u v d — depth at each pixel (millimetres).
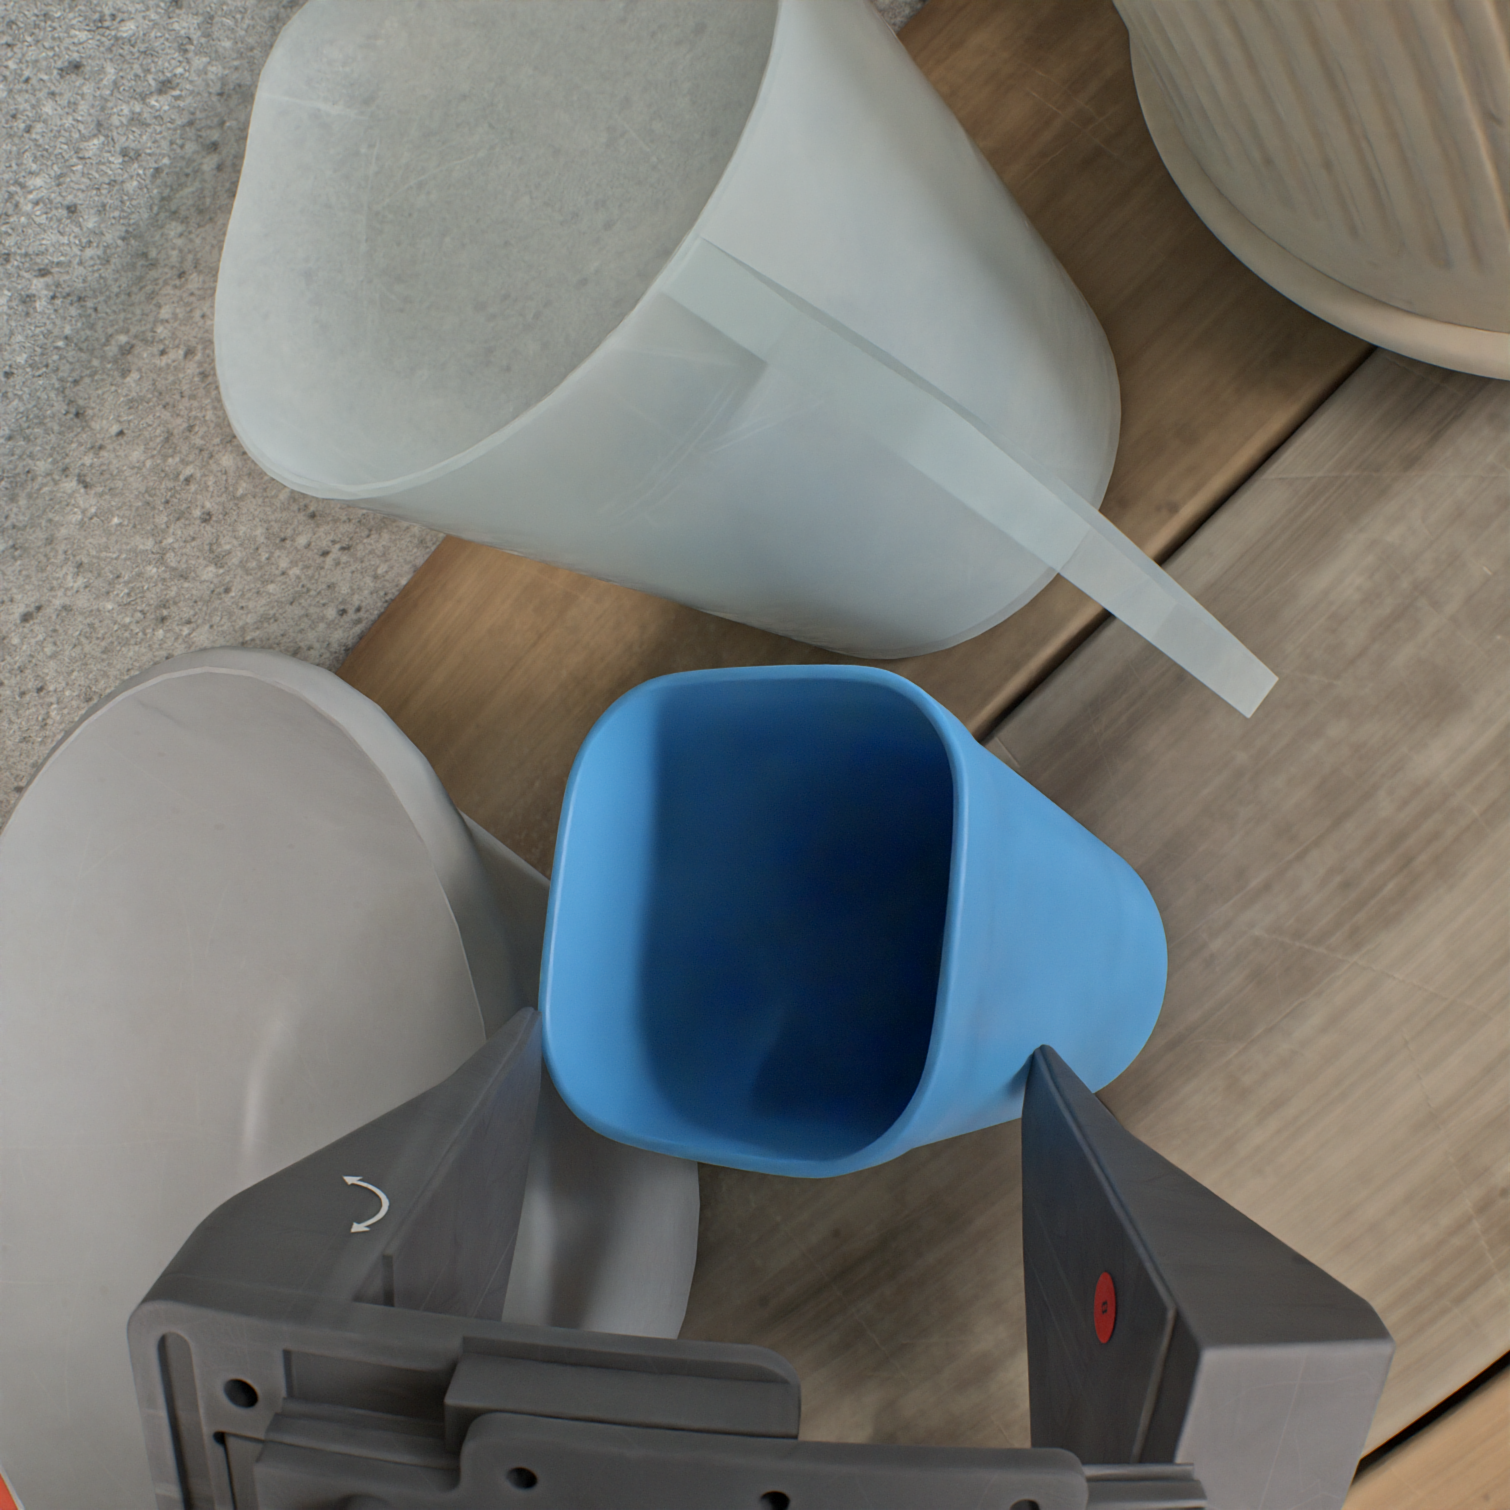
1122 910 230
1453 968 227
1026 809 196
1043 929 197
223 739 316
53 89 249
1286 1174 237
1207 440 271
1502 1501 201
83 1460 306
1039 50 310
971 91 319
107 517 336
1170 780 263
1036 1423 174
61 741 320
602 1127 195
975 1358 262
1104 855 232
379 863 360
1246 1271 138
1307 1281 136
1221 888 254
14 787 382
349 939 377
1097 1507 112
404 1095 356
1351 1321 128
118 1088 364
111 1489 302
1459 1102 222
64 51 244
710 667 330
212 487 347
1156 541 274
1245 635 260
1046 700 281
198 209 289
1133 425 281
